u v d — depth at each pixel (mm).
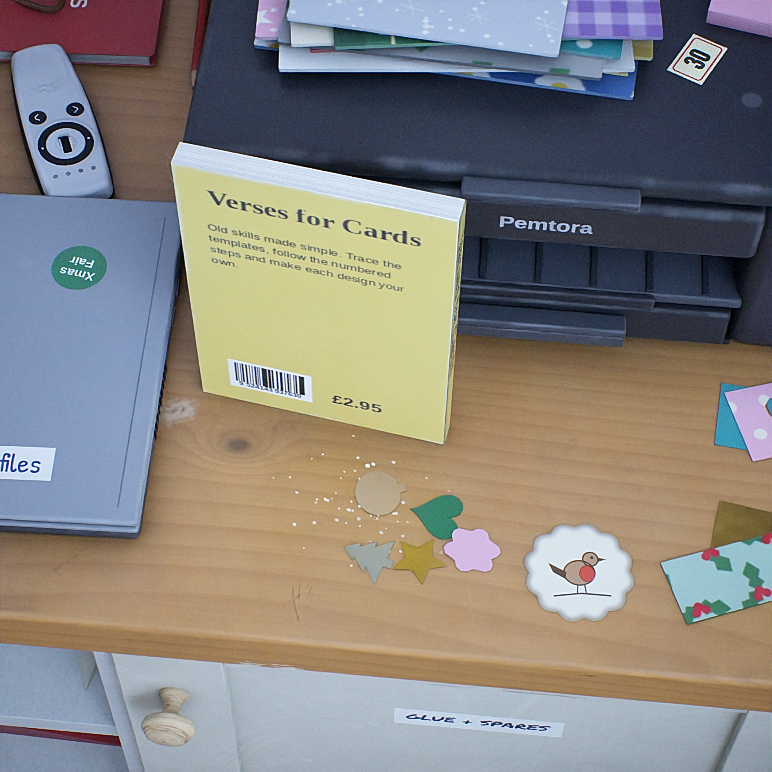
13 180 1154
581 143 977
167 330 1061
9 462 1005
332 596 986
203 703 1134
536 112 990
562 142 977
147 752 1215
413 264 905
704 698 980
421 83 1001
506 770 1202
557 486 1028
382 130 981
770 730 1086
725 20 1024
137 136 1176
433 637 973
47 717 1264
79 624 977
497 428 1050
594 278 1046
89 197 1128
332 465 1034
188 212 917
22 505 990
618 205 962
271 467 1033
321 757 1214
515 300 1053
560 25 986
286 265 934
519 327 1051
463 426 1050
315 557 1000
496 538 1008
